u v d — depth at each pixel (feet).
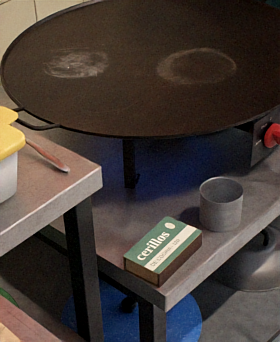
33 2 5.180
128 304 4.957
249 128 3.939
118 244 3.649
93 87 4.021
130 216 3.814
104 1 4.968
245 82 3.856
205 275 3.514
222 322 5.008
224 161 4.100
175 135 3.516
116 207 3.889
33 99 3.997
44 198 2.955
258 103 3.672
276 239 5.293
